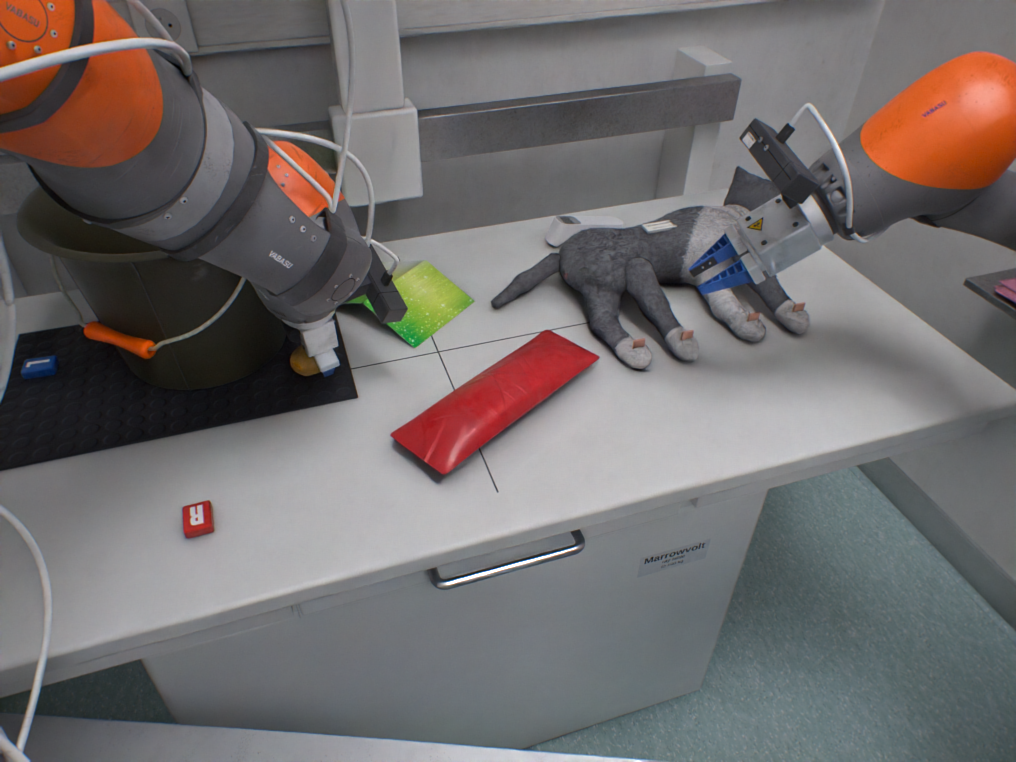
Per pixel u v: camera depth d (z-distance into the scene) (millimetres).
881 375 1031
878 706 1490
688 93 1419
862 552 1775
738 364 1050
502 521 834
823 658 1568
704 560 1192
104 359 1052
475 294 1188
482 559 904
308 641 996
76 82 409
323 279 710
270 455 913
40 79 394
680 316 1140
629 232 1160
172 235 601
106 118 447
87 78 418
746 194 1234
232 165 597
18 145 428
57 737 781
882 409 977
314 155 1269
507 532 824
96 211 545
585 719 1419
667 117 1436
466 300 1166
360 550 803
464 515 840
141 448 923
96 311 934
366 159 1239
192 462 904
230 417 959
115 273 851
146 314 895
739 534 1177
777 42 1593
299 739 777
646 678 1393
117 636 729
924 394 1000
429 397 996
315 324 893
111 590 766
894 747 1430
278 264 674
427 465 900
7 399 987
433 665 1132
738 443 929
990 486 1598
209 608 750
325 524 831
